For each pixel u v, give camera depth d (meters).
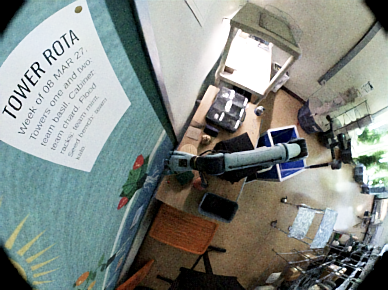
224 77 0.886
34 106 0.051
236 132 0.862
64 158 0.113
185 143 0.827
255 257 1.325
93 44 0.089
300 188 1.655
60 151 0.104
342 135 0.539
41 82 0.050
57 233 0.088
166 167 0.575
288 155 0.403
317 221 1.448
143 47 0.177
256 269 1.238
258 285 1.087
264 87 0.883
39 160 0.071
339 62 0.803
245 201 1.602
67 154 0.118
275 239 1.411
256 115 0.908
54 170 0.097
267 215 1.540
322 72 1.232
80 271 0.119
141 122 0.311
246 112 0.870
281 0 0.648
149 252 1.324
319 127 1.459
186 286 0.497
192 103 0.897
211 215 0.597
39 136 0.067
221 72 0.865
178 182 0.761
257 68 0.942
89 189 0.185
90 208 0.194
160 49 0.246
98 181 0.210
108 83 0.150
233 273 1.235
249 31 0.457
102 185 0.228
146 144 0.401
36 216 0.053
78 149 0.138
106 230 0.282
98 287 0.195
